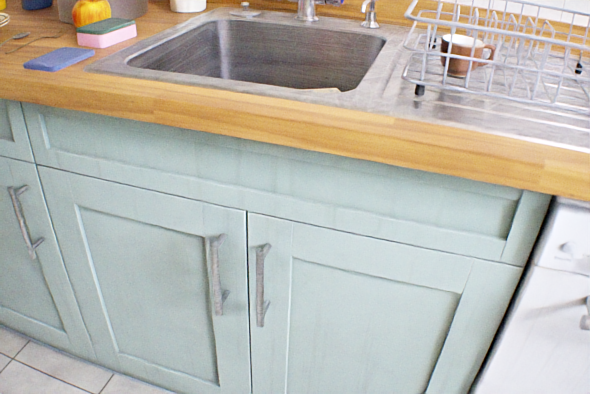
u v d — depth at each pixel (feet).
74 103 2.191
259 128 1.975
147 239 2.755
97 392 3.944
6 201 3.006
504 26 3.289
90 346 3.586
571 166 1.695
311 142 1.939
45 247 3.078
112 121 2.351
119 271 2.994
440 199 2.082
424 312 2.439
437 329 2.475
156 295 3.005
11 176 2.816
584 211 1.834
